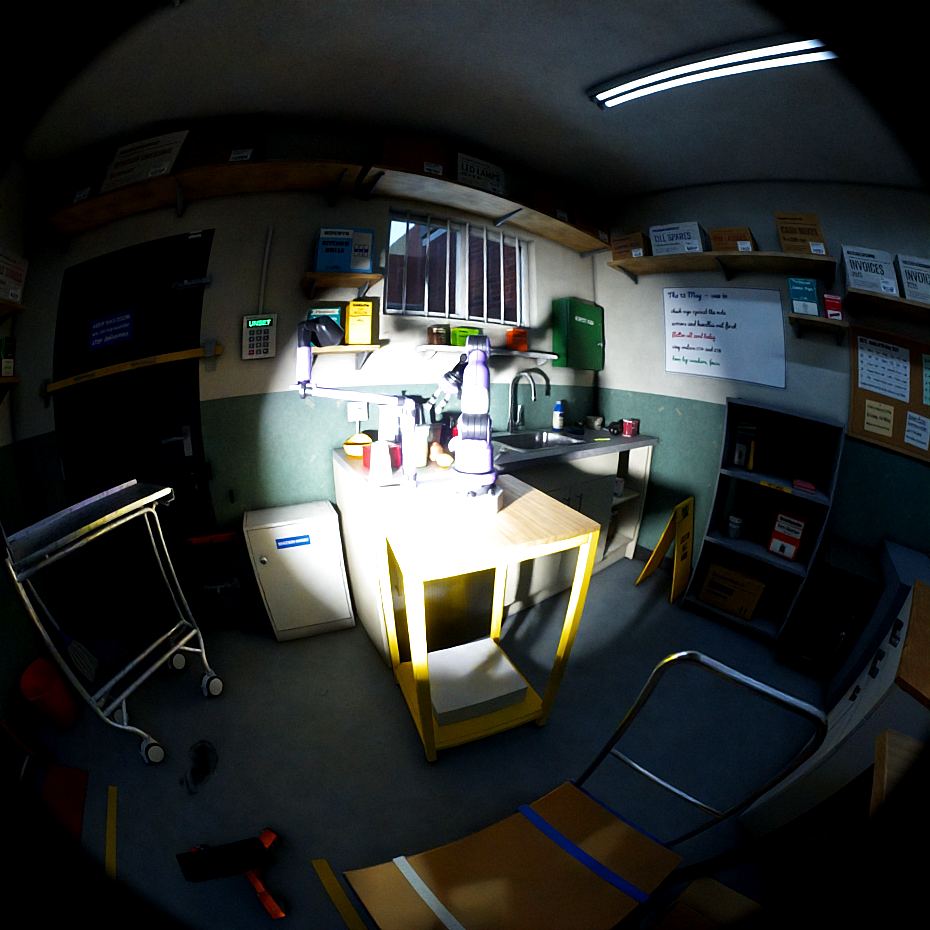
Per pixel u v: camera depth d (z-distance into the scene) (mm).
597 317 2132
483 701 928
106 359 842
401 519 817
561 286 2106
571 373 2304
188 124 518
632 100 680
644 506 2202
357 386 1587
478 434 828
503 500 951
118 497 775
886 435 567
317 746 837
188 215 875
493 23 345
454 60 601
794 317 931
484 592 1463
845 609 596
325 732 917
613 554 2209
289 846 343
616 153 1219
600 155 1291
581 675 1263
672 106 603
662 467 2049
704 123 613
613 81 574
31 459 577
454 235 3779
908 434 412
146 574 1116
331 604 1520
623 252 1737
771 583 1297
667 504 2032
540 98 851
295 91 640
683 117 648
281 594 1375
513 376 2047
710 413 1686
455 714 901
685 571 1766
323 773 714
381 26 334
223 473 1319
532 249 1950
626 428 2041
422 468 1266
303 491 1550
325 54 439
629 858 198
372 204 1364
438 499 955
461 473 843
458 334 1701
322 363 1473
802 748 334
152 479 1109
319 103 794
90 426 847
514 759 850
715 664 342
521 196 1604
